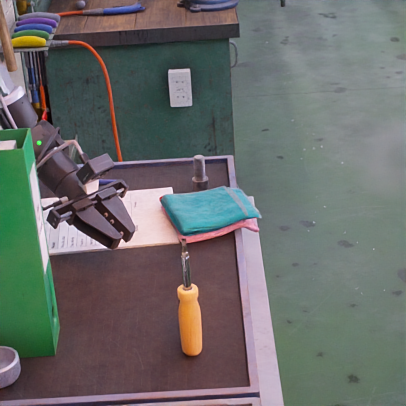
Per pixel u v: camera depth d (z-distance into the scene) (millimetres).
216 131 3458
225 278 1520
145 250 1615
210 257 1582
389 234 3635
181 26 3268
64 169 1506
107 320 1433
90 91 3384
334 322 3138
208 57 3336
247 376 1293
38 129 1532
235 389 1253
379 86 5045
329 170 4168
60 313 1458
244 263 1538
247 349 1330
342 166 4196
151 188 1825
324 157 4291
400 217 3750
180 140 3472
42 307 1325
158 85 3378
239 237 1615
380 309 3189
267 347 1450
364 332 3078
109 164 1466
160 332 1396
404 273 3381
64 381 1307
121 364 1332
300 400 2794
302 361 2960
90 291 1508
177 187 1822
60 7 3582
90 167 1447
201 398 1250
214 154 3498
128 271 1557
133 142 3472
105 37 3278
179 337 1383
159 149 3486
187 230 1604
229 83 3379
